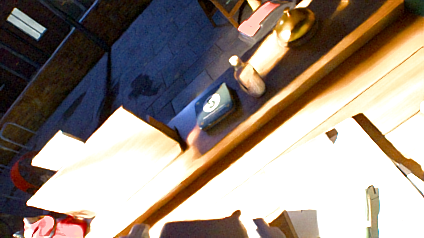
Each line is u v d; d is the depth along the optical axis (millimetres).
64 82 6716
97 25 6063
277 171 557
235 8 2739
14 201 5260
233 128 485
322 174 491
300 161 529
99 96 4940
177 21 4179
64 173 510
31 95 6656
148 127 501
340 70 597
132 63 4622
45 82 6553
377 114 493
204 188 693
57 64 6359
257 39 1725
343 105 549
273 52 518
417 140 429
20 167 3464
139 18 5928
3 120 6827
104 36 6281
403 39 532
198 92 2703
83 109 5227
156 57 3991
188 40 3522
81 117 5040
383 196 409
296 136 587
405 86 484
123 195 600
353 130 493
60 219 620
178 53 3524
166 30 4308
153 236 730
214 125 523
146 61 4193
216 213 627
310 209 473
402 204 388
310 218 466
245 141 681
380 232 389
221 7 2676
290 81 450
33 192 3411
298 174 523
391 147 450
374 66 546
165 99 3106
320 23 472
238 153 676
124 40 5821
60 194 546
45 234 576
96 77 5820
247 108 487
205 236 75
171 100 3008
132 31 5752
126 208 583
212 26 3257
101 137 481
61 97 6968
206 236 75
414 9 532
